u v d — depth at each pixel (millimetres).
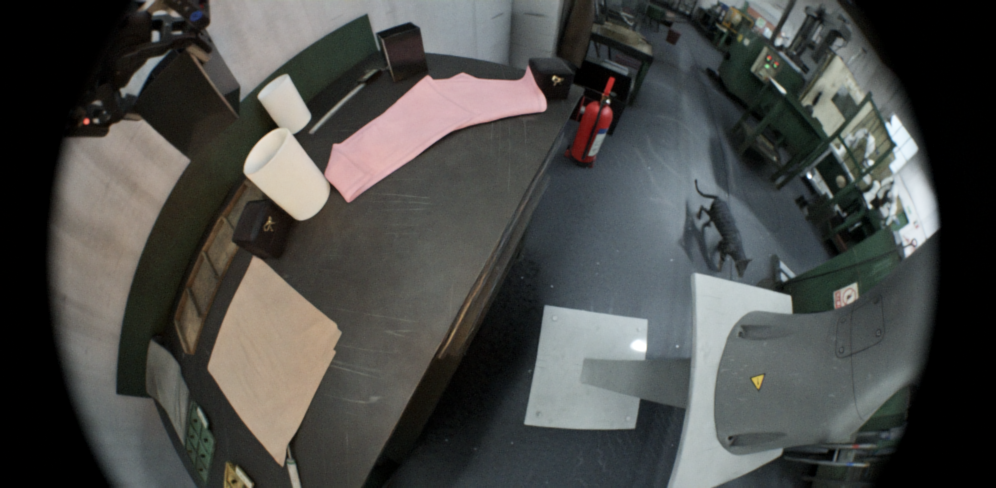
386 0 404
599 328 1000
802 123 815
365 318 245
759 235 1206
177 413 146
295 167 226
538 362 953
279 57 286
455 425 866
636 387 526
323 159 331
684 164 1396
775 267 1079
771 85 941
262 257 269
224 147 270
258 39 215
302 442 186
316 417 200
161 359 165
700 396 226
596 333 992
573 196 1255
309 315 239
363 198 300
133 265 128
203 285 241
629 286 1079
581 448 821
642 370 525
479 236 280
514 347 987
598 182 1295
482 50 946
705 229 1204
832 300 492
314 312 242
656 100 1692
